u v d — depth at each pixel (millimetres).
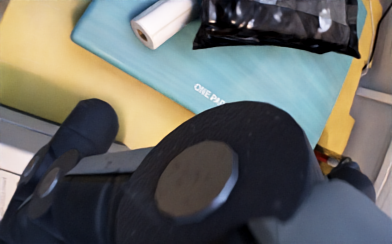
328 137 600
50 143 62
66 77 285
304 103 427
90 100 71
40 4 241
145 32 232
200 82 316
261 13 248
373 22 610
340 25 319
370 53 621
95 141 67
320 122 468
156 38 237
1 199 165
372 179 587
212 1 247
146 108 350
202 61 309
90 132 66
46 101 280
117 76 318
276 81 379
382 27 650
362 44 593
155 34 234
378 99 618
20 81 256
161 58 283
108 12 239
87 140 65
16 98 258
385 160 558
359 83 696
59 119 294
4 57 237
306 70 408
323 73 435
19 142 178
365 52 612
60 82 283
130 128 346
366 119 651
